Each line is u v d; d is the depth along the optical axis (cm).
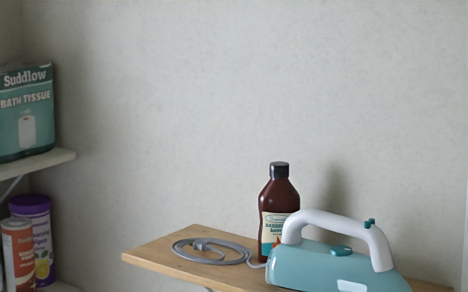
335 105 190.4
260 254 193.2
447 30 175.0
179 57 209.3
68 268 241.6
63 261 242.2
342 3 185.5
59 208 239.2
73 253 239.5
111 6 217.5
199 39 205.5
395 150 185.1
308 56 191.7
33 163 218.8
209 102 207.0
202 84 207.2
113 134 224.1
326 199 195.5
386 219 188.9
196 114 209.5
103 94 223.6
